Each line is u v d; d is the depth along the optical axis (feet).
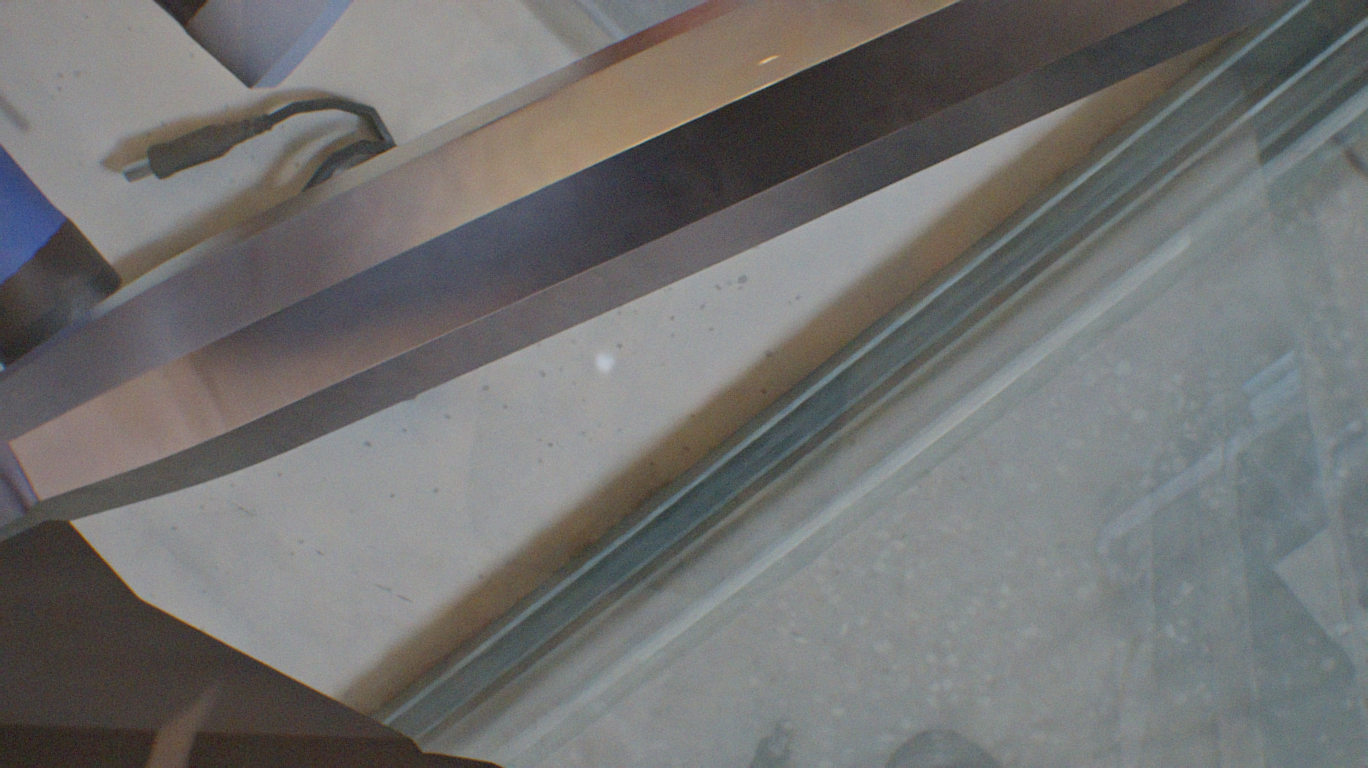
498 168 0.586
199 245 0.639
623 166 0.573
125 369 0.622
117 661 0.370
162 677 0.358
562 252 0.585
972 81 0.552
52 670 0.360
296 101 2.392
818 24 0.559
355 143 2.383
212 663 0.372
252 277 0.610
